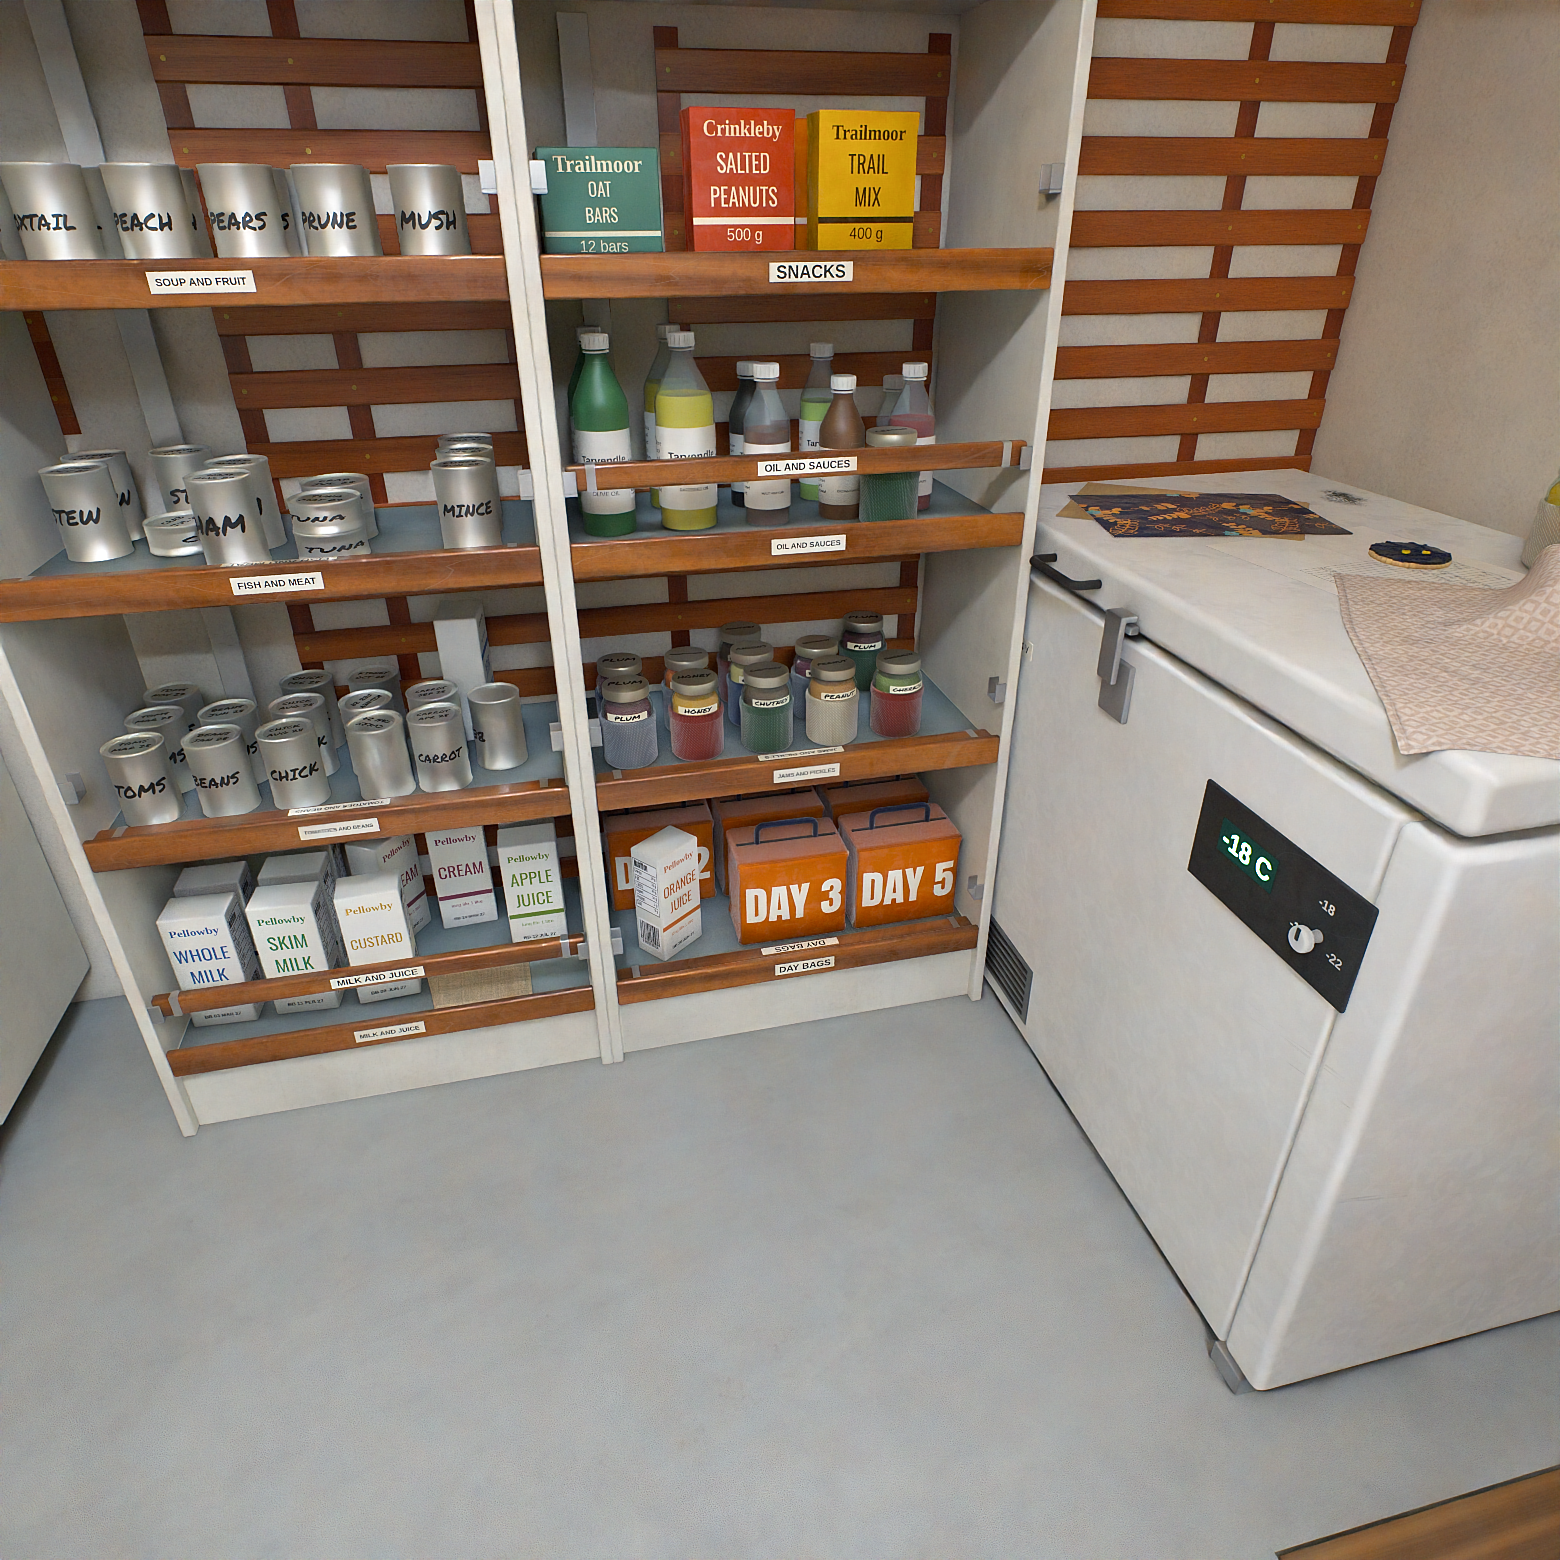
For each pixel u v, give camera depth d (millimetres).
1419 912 851
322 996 1570
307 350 1425
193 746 1349
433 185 1112
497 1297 1307
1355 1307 1117
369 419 1482
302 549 1265
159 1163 1498
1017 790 1584
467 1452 1142
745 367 1423
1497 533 1364
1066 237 1224
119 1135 1545
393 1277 1333
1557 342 1368
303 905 1489
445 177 1118
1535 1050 961
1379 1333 1159
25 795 1622
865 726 1631
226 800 1380
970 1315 1282
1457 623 1048
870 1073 1648
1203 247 1613
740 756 1542
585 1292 1313
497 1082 1636
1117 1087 1386
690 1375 1217
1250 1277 1143
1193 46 1476
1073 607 1350
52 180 1036
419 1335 1263
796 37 1378
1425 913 845
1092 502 1518
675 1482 1114
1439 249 1524
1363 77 1533
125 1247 1375
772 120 1196
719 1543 1062
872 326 1573
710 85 1379
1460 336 1507
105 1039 1728
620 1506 1093
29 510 1264
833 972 1716
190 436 1441
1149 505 1500
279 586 1200
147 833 1314
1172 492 1575
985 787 1627
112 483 1285
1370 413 1684
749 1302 1299
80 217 1065
